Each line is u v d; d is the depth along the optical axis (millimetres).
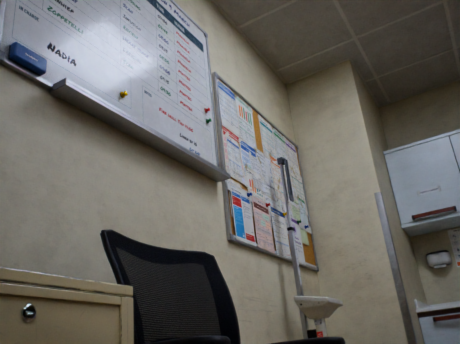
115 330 755
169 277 1351
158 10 2175
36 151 1333
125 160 1675
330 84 3512
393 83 3854
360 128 3279
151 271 1299
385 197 3194
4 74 1309
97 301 732
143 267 1276
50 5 1535
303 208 3202
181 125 2068
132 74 1842
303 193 3298
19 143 1289
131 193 1654
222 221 2182
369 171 3153
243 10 2915
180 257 1458
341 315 2972
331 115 3430
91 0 1739
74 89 1430
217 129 2398
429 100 3972
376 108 4088
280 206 2836
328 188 3274
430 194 3409
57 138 1417
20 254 1195
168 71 2099
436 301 3497
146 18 2058
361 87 3639
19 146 1286
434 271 3564
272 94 3353
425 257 3627
